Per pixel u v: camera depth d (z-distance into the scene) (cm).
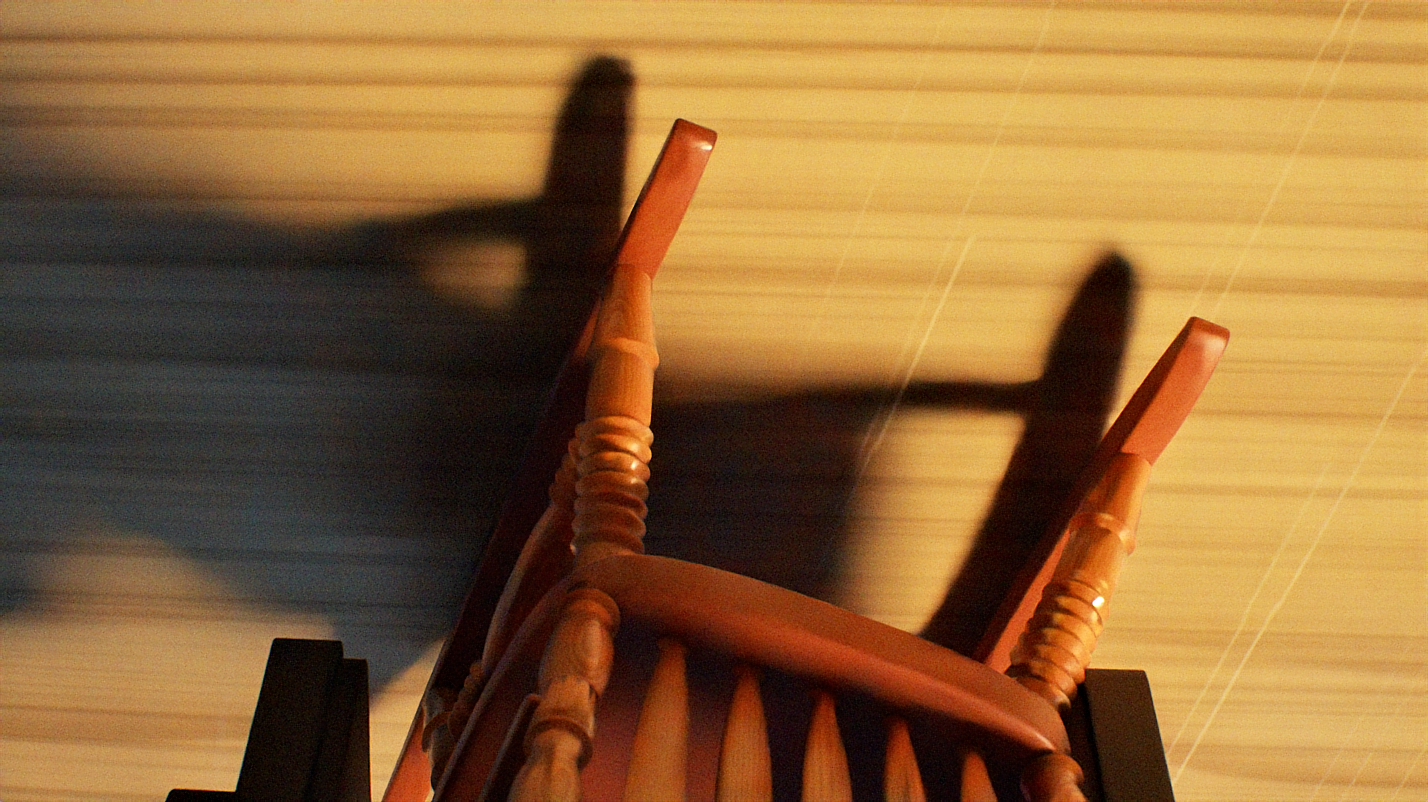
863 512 24.3
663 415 24.0
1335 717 25.1
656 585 20.2
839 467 24.1
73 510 25.1
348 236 23.2
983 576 24.6
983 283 23.0
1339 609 24.5
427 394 24.0
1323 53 21.6
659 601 20.2
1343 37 21.5
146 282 23.7
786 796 21.0
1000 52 21.8
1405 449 23.5
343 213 23.1
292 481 24.7
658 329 23.5
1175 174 22.3
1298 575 24.3
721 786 18.7
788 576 24.8
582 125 22.5
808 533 24.5
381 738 26.2
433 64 22.3
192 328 23.9
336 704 21.5
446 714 24.1
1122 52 21.7
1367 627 24.6
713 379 23.7
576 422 23.4
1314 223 22.4
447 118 22.6
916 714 20.5
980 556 24.5
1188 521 24.1
